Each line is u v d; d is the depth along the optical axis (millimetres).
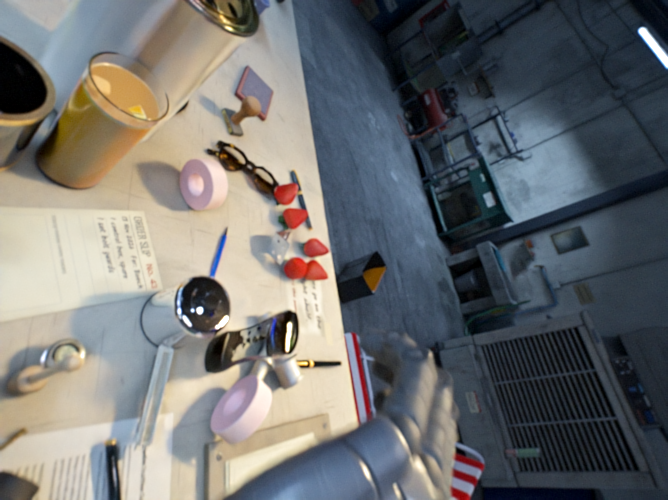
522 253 4457
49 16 413
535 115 4778
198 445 369
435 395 144
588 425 2354
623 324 3681
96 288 345
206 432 381
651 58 4103
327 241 724
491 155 5028
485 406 2605
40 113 280
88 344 324
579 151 4336
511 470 2500
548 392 2507
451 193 4835
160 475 331
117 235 381
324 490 90
